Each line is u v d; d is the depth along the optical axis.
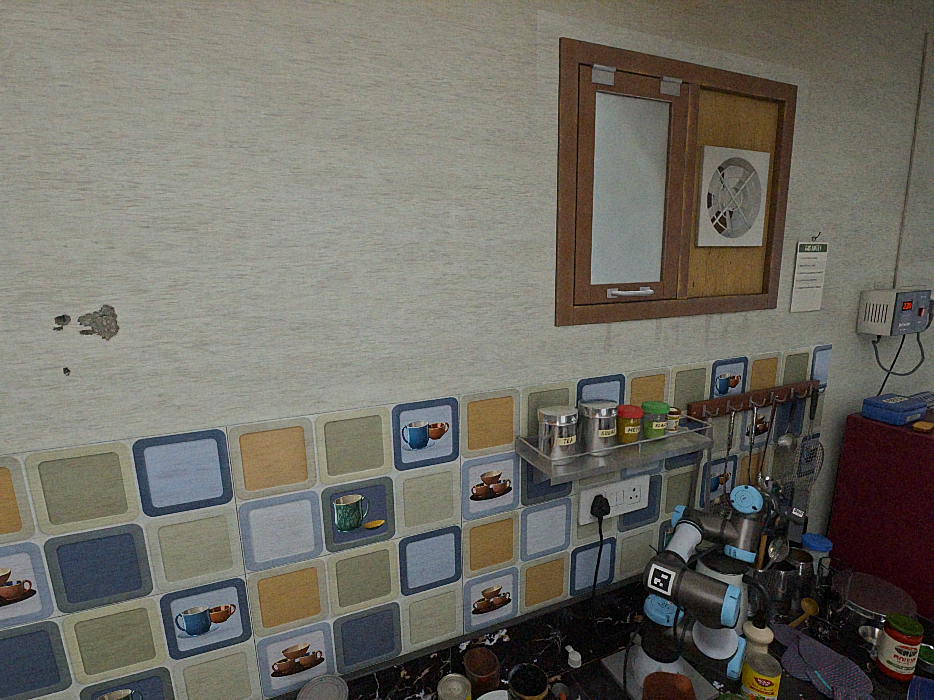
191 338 0.808
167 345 0.796
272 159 0.809
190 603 0.877
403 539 1.027
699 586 0.907
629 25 1.030
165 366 0.800
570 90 0.993
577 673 1.186
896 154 1.488
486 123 0.944
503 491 1.108
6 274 0.695
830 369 1.541
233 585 0.902
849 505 1.563
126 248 0.749
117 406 0.782
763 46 1.191
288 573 0.941
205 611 0.891
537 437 1.114
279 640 0.957
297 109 0.810
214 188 0.783
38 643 0.789
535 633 1.206
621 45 1.031
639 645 1.164
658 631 1.088
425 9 0.861
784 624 1.312
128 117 0.720
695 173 1.189
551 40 0.966
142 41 0.710
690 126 1.132
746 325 1.343
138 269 0.761
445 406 1.012
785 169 1.285
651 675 0.988
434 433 1.013
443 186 0.933
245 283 0.826
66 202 0.709
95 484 0.784
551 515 1.177
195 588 0.875
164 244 0.769
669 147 1.127
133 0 0.696
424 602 1.078
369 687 1.042
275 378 0.873
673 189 1.145
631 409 1.113
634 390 1.212
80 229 0.722
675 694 0.988
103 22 0.687
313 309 0.878
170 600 0.861
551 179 1.022
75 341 0.744
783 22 1.204
